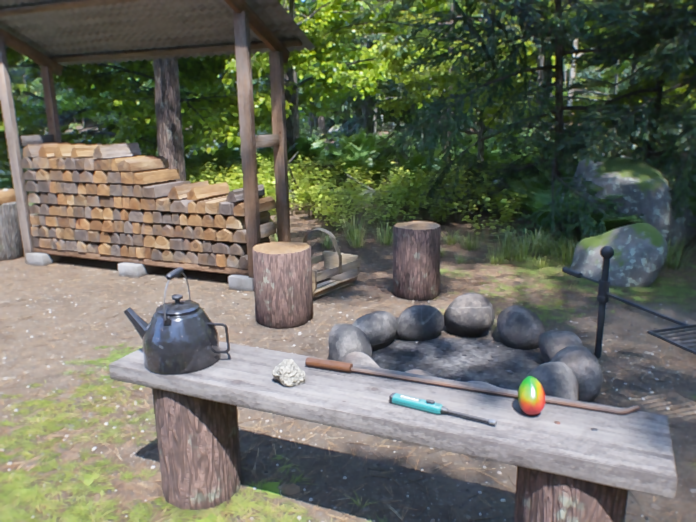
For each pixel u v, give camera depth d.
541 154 7.260
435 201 6.598
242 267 4.081
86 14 4.166
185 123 9.042
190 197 4.136
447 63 8.602
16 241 5.069
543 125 5.458
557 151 5.548
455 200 6.649
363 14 11.268
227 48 4.270
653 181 4.707
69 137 10.112
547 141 5.610
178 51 4.437
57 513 1.800
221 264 4.136
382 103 8.777
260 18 3.849
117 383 2.670
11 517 1.781
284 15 3.780
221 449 1.796
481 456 1.338
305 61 9.730
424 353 2.936
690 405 2.386
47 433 2.256
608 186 4.845
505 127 5.774
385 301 3.769
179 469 1.775
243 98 3.745
